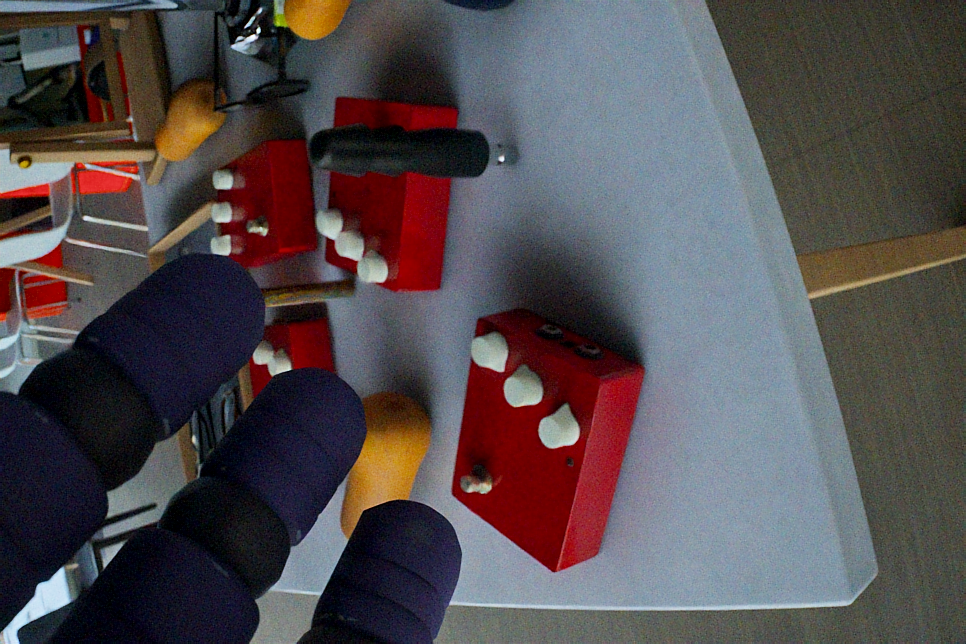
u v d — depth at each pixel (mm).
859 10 940
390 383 554
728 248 338
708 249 346
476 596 508
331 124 577
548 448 387
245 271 84
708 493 360
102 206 3841
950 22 850
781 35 1035
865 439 1014
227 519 77
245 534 77
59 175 2411
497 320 412
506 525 418
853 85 966
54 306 4730
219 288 79
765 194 346
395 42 505
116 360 69
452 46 462
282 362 586
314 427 88
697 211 348
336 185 510
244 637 74
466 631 1784
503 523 420
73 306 4677
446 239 487
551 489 388
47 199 4559
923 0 871
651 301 374
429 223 470
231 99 713
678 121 349
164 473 3485
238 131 706
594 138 388
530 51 413
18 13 794
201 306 76
